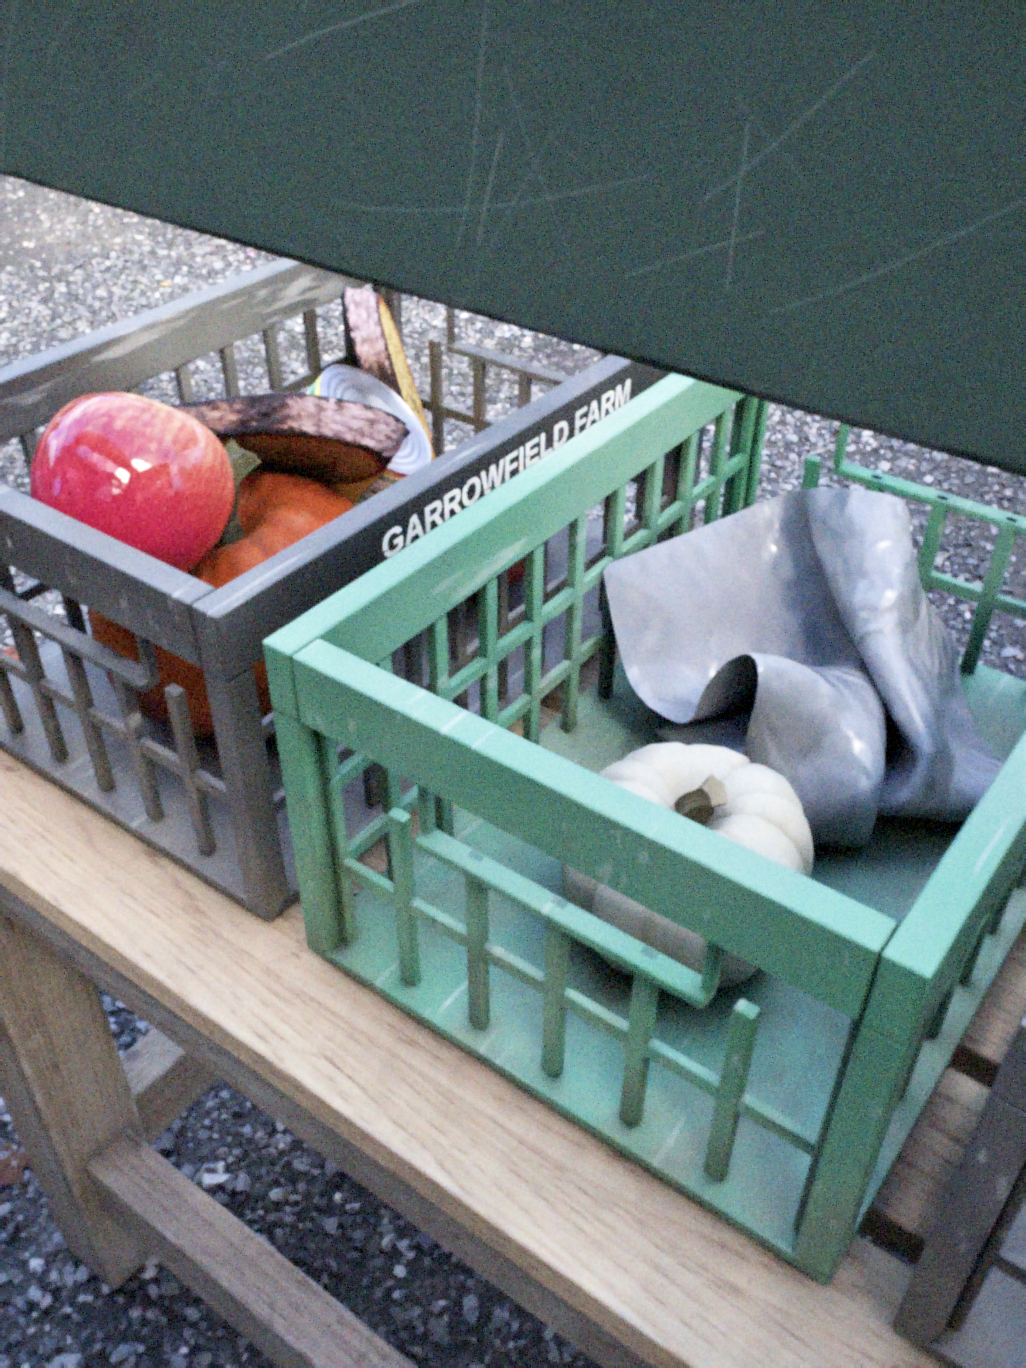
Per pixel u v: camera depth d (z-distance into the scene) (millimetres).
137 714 537
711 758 507
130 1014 1116
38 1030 738
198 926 545
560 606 566
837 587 579
